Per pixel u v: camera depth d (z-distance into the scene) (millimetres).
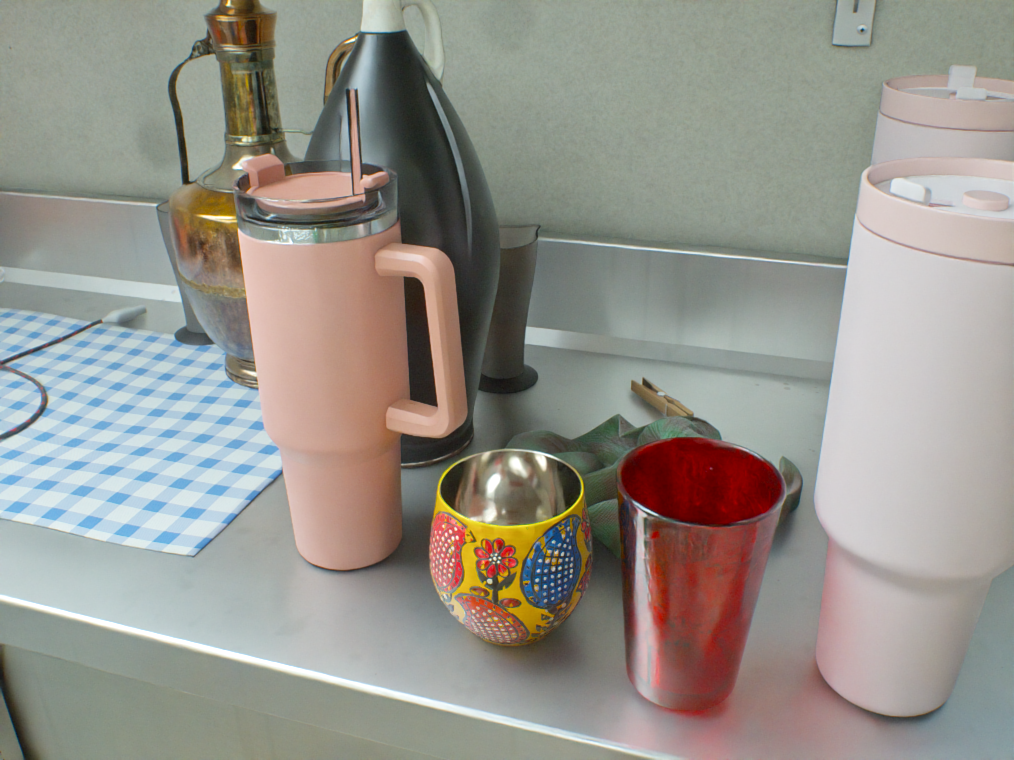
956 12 704
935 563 418
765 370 838
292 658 525
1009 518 409
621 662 520
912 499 409
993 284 359
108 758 689
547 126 837
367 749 594
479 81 839
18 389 822
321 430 536
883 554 427
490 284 661
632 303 860
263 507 658
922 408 391
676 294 844
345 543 582
